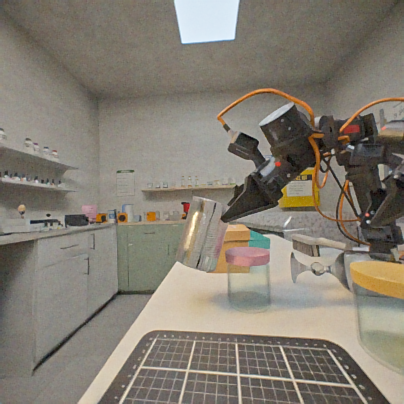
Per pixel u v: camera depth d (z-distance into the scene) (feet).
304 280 1.303
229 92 9.383
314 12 5.813
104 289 6.317
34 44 6.325
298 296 1.075
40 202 6.250
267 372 0.583
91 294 5.654
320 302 1.001
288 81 8.870
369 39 6.654
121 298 7.132
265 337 0.736
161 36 6.368
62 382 3.711
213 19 5.784
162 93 9.427
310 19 6.018
